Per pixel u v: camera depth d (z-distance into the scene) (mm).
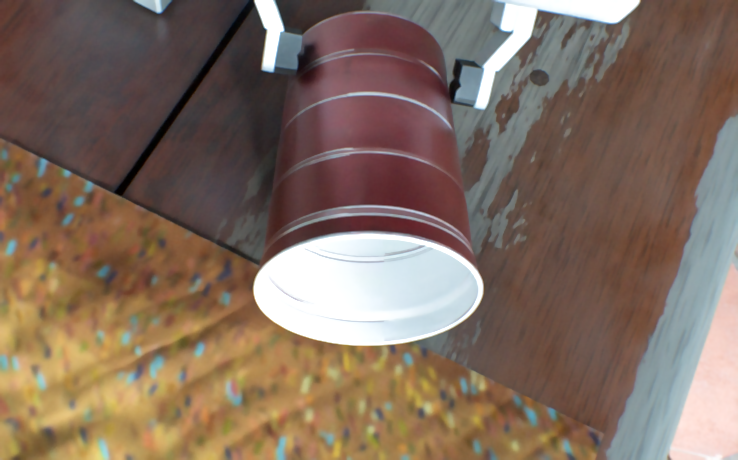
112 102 461
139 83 468
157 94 466
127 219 433
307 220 353
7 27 475
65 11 483
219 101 467
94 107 459
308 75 402
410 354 417
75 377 398
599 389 419
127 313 414
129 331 410
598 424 412
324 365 411
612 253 449
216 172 449
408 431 402
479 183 459
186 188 444
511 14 402
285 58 402
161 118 460
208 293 421
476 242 445
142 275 422
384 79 388
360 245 435
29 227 428
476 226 449
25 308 409
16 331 405
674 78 498
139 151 451
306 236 349
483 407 409
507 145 470
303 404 403
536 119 479
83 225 431
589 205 460
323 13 496
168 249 429
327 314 416
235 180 448
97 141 451
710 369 1284
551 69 493
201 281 423
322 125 379
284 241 356
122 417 393
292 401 403
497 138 472
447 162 382
